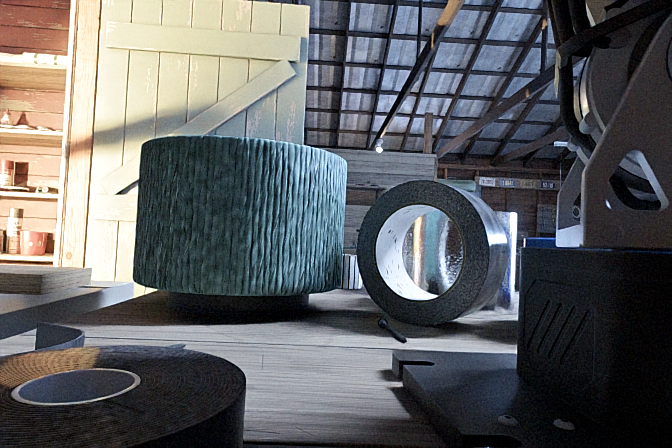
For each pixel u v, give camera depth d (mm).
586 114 170
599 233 153
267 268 330
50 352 144
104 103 1923
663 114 149
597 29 157
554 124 7596
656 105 149
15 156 2649
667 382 137
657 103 149
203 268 323
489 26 5664
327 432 152
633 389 141
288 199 338
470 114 7515
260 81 1942
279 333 302
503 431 138
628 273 143
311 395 187
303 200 346
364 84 6929
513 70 6418
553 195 8694
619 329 144
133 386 116
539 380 184
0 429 89
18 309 345
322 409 172
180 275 327
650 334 139
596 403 150
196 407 104
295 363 233
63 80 2480
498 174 8668
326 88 6997
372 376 217
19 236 2433
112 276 1903
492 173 8664
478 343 303
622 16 155
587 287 157
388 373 224
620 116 153
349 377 214
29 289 419
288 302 373
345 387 199
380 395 191
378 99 6999
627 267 144
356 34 6006
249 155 328
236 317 353
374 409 175
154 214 341
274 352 253
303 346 270
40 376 121
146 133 1929
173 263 329
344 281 589
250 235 327
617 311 145
